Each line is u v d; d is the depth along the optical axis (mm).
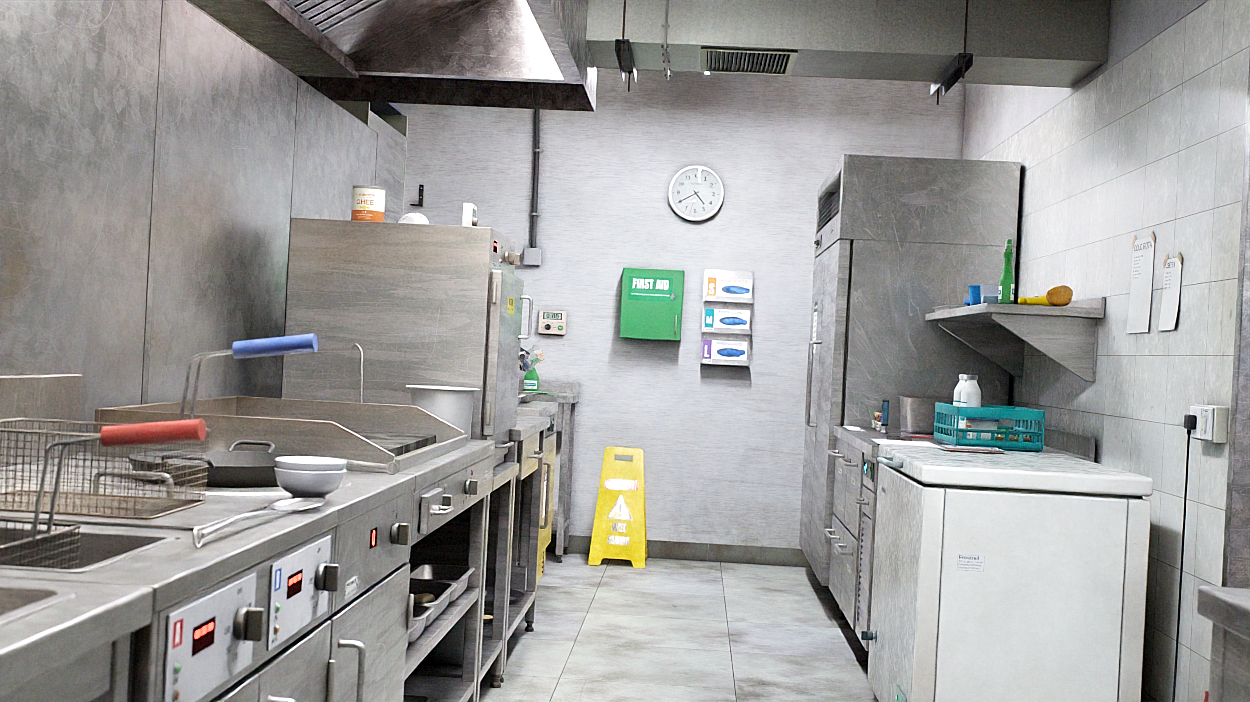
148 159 3262
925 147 7498
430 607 3281
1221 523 3573
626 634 5495
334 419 3749
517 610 5042
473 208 4117
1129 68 4564
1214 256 3720
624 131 7581
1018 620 3763
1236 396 3498
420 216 4729
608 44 4968
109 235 3069
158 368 3389
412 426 3738
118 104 3080
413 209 7639
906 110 7504
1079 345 4784
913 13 4856
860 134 7516
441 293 4031
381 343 4040
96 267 3012
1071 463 4180
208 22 3603
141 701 1487
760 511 7538
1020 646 3762
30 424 2682
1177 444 3927
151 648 1488
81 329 2954
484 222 7619
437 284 4032
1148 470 4164
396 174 6123
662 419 7567
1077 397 4976
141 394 3292
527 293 7606
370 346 4042
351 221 4045
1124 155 4568
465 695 3804
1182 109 4032
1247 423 3493
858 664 5171
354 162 5173
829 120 7525
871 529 4731
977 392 4889
